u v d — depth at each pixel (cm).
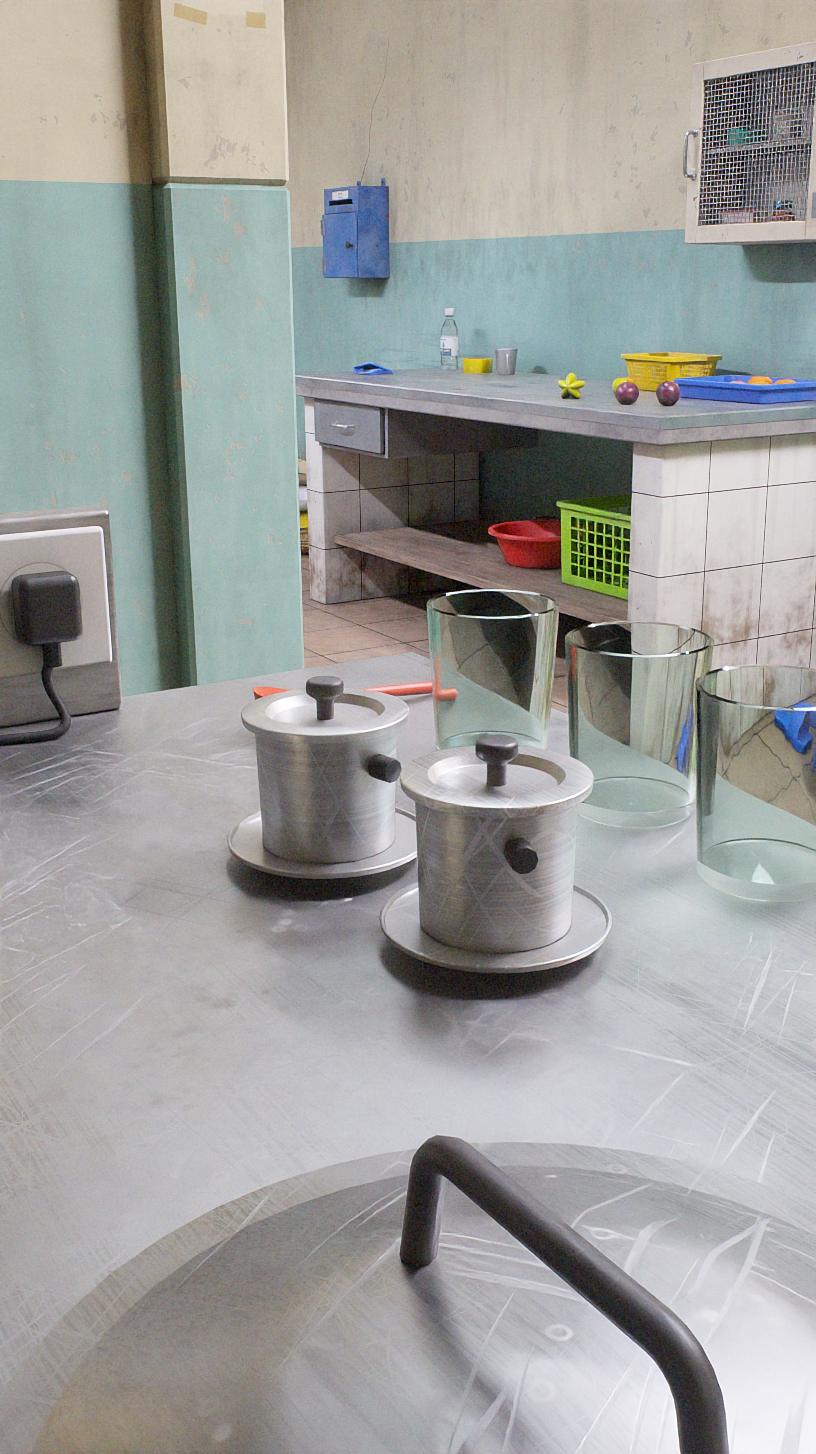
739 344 418.4
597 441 480.9
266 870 63.6
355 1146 45.0
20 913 61.7
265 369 221.1
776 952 57.7
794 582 386.0
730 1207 39.9
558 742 83.9
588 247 469.1
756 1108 46.9
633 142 443.0
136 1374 33.3
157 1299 36.6
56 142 201.9
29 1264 39.7
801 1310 33.5
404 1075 49.0
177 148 205.8
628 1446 28.8
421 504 530.5
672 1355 26.4
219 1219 40.2
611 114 449.5
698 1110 46.8
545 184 482.8
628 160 446.2
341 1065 49.6
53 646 84.5
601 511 406.6
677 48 420.8
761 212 390.3
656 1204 38.7
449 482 534.4
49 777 78.6
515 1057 50.0
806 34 379.9
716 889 63.6
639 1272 34.1
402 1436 29.2
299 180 627.0
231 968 56.7
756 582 378.8
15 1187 43.1
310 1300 33.6
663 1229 36.3
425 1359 31.2
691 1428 26.2
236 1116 46.6
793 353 401.3
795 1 381.3
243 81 208.4
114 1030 52.1
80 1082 48.7
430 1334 31.9
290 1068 49.5
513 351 490.0
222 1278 36.4
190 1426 30.7
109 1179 43.4
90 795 75.8
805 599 389.8
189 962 57.2
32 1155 44.6
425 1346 31.5
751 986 54.9
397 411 461.4
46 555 85.0
